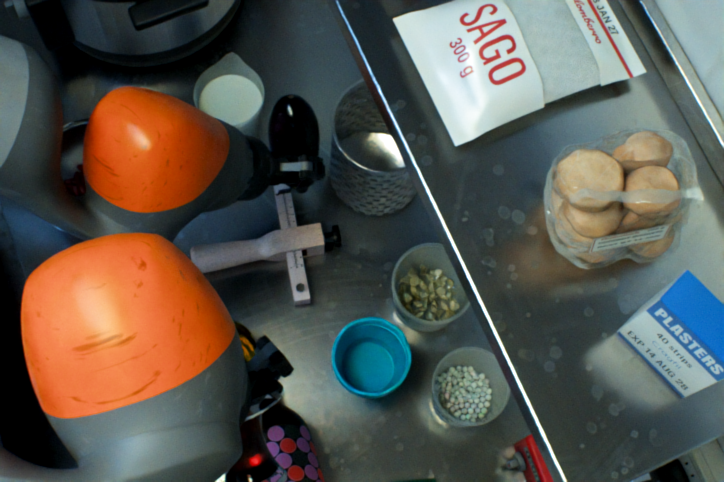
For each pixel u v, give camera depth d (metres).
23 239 1.373
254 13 1.497
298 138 1.247
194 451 0.600
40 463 1.846
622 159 0.665
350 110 1.351
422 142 0.755
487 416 1.303
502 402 1.272
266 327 1.358
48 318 0.590
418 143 0.755
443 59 0.751
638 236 0.673
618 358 0.715
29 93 0.871
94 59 1.460
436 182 0.746
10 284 2.033
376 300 1.378
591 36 0.757
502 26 0.738
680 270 0.737
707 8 0.712
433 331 1.370
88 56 1.461
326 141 1.443
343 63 1.481
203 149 1.002
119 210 0.997
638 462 0.693
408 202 1.416
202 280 0.635
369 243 1.401
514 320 0.719
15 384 1.874
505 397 1.267
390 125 0.768
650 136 0.659
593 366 0.712
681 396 0.707
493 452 1.326
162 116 0.966
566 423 0.699
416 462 1.316
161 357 0.592
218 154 1.033
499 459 1.323
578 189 0.649
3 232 2.065
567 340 0.716
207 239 1.389
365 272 1.389
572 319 0.721
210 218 1.398
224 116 1.353
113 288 0.588
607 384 0.709
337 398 1.335
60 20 1.345
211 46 1.477
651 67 0.786
